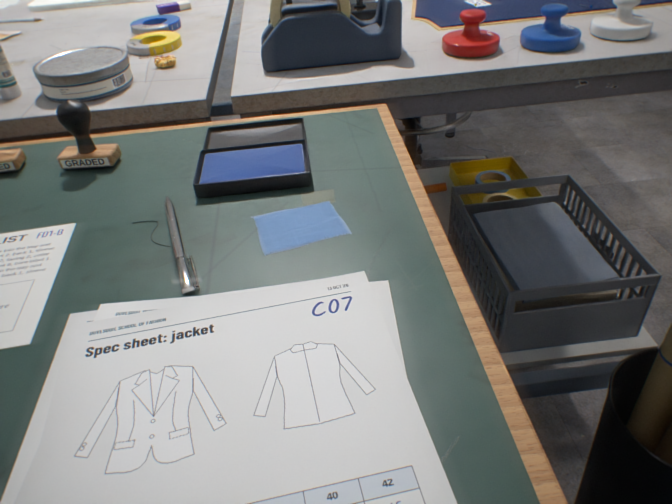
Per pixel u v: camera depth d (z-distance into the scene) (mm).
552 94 704
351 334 349
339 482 269
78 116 530
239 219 473
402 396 308
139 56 805
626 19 717
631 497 841
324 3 715
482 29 797
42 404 324
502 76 672
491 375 321
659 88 714
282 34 681
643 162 2250
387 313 364
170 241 453
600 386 1108
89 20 1005
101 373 337
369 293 379
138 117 657
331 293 381
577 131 2511
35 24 1008
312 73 696
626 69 683
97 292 407
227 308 376
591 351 1108
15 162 565
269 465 279
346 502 261
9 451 302
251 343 348
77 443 297
